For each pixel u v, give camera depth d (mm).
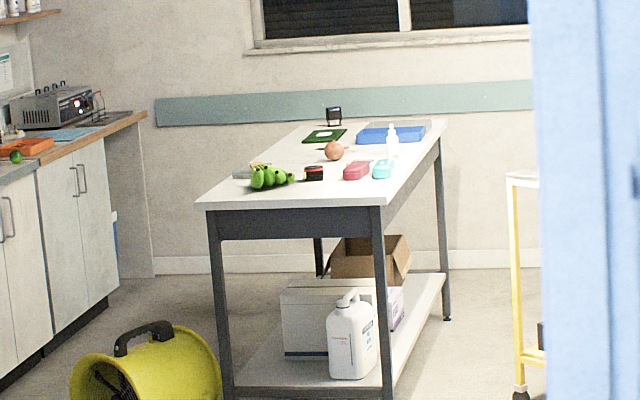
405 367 5498
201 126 7130
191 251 7289
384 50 6810
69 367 5869
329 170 4958
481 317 6077
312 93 6930
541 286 6480
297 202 4508
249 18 7058
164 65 7111
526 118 6704
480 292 6474
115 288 7123
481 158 6801
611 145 1489
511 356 5511
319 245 6140
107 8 7123
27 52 7227
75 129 6573
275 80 6981
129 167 7193
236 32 6979
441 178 5939
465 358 5540
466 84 6727
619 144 1486
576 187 1496
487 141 6776
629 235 1504
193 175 7197
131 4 7086
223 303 4680
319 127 6005
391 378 4587
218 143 7126
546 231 1525
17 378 5755
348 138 5639
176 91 7124
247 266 7212
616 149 1488
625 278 1515
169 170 7225
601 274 1509
